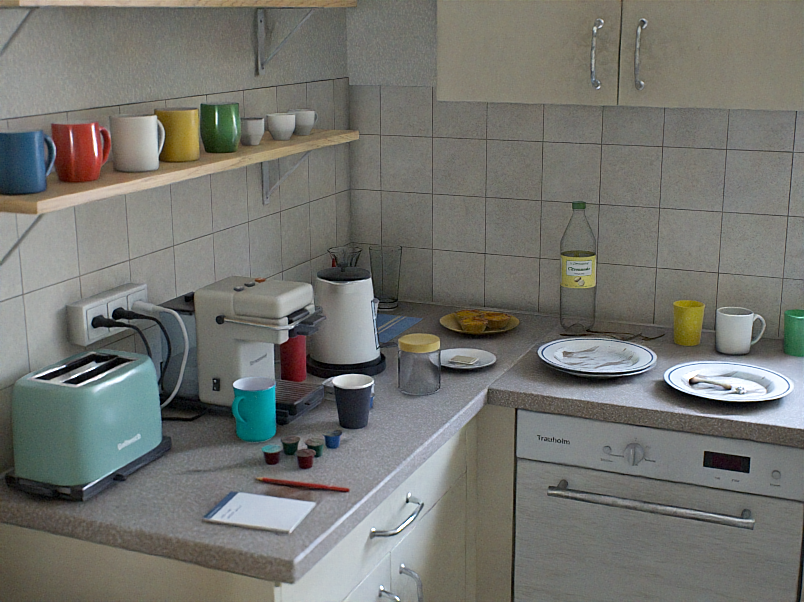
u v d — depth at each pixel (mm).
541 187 2882
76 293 2081
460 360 2517
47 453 1825
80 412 1809
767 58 2286
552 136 2840
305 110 2582
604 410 2295
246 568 1669
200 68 2397
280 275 2782
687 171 2727
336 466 1977
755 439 2185
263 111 2634
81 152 1838
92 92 2083
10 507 1835
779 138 2626
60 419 1804
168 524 1756
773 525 2241
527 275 2951
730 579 2303
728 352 2601
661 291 2820
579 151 2821
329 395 2314
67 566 1817
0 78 1867
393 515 2061
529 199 2902
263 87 2633
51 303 2021
